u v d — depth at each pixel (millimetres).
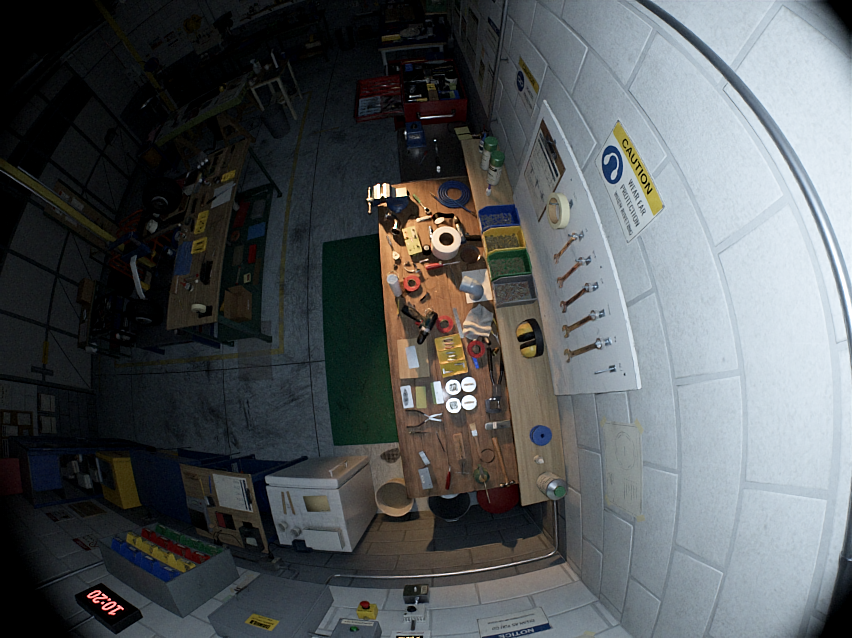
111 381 2378
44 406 1193
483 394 1596
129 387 2381
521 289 1354
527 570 1109
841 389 118
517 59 989
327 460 2117
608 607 623
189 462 1563
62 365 1696
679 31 211
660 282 552
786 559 119
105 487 1102
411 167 1995
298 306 2639
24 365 982
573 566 1003
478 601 912
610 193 675
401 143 2054
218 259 1807
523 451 1197
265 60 3574
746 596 153
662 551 462
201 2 1696
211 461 2067
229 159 2037
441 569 1247
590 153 723
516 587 974
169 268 2265
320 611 762
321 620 729
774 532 167
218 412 2385
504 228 1362
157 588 435
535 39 775
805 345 191
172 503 1340
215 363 2499
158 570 540
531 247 1281
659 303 566
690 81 290
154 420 2312
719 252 368
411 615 801
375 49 3684
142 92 2616
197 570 671
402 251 1785
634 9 303
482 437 1542
